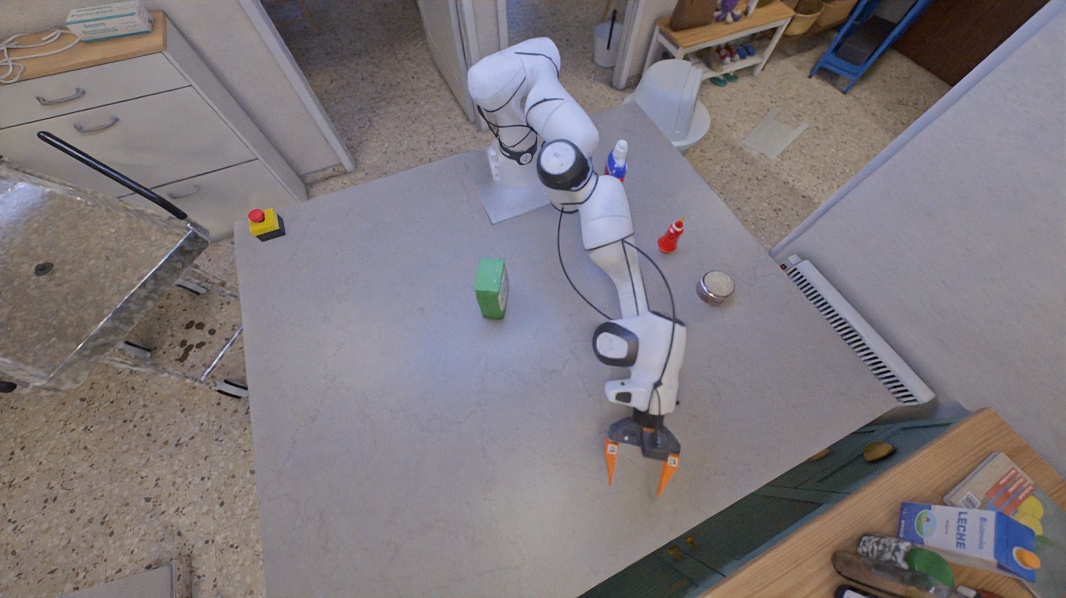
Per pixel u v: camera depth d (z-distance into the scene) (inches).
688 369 35.45
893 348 46.67
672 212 44.32
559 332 37.05
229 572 56.06
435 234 42.42
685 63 68.86
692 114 71.37
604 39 115.87
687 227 43.30
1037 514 31.83
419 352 35.92
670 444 25.84
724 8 93.93
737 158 97.85
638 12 91.72
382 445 32.03
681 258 41.30
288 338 36.43
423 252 41.27
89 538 57.88
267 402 33.59
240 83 68.81
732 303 38.77
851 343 49.97
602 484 30.84
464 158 47.49
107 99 54.55
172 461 62.96
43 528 58.42
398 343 36.32
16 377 38.87
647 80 67.40
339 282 39.39
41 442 64.12
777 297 39.16
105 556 56.85
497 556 28.48
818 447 32.37
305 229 42.53
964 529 27.15
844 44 106.35
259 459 31.42
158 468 62.45
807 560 30.59
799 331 37.40
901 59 119.15
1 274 48.43
